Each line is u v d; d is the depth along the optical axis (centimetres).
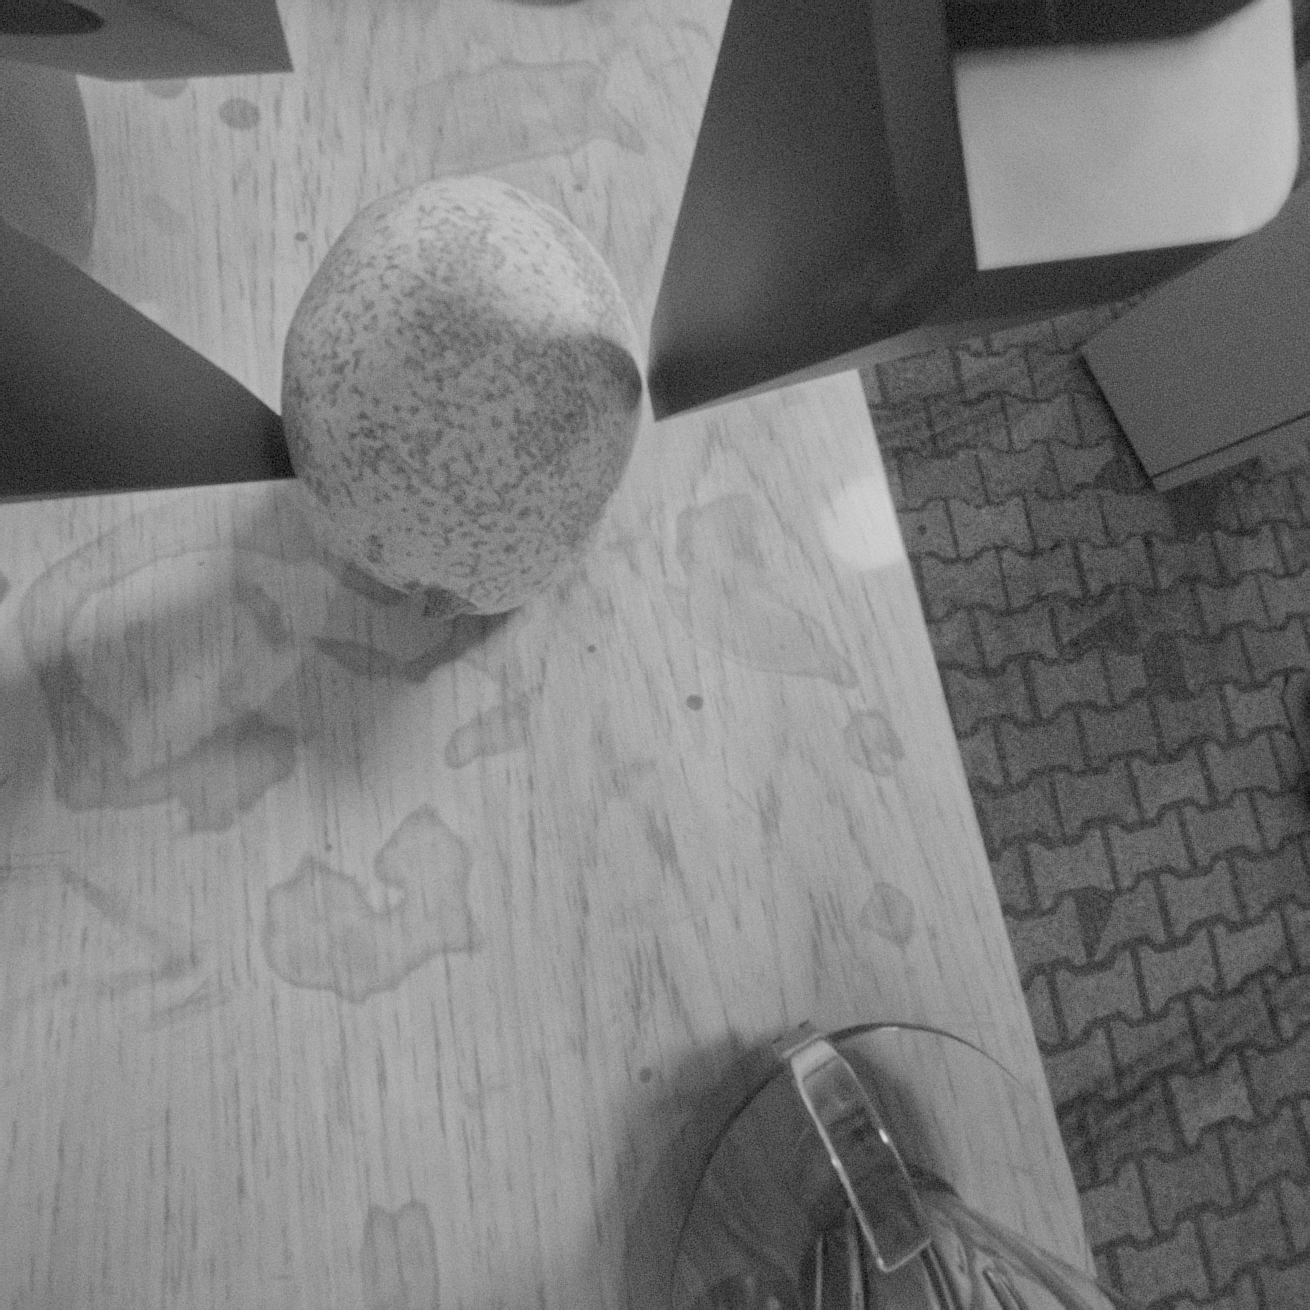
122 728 11.8
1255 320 90.2
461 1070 11.9
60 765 11.5
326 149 14.6
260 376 13.4
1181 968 100.2
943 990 14.0
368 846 12.2
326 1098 11.4
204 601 12.4
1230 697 111.5
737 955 13.2
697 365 7.2
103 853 11.4
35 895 11.1
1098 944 98.2
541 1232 11.6
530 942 12.5
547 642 13.6
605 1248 11.8
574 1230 11.8
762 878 13.6
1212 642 113.1
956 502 107.5
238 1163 10.9
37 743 11.5
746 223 5.3
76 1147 10.6
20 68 8.6
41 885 11.1
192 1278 10.5
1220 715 110.5
